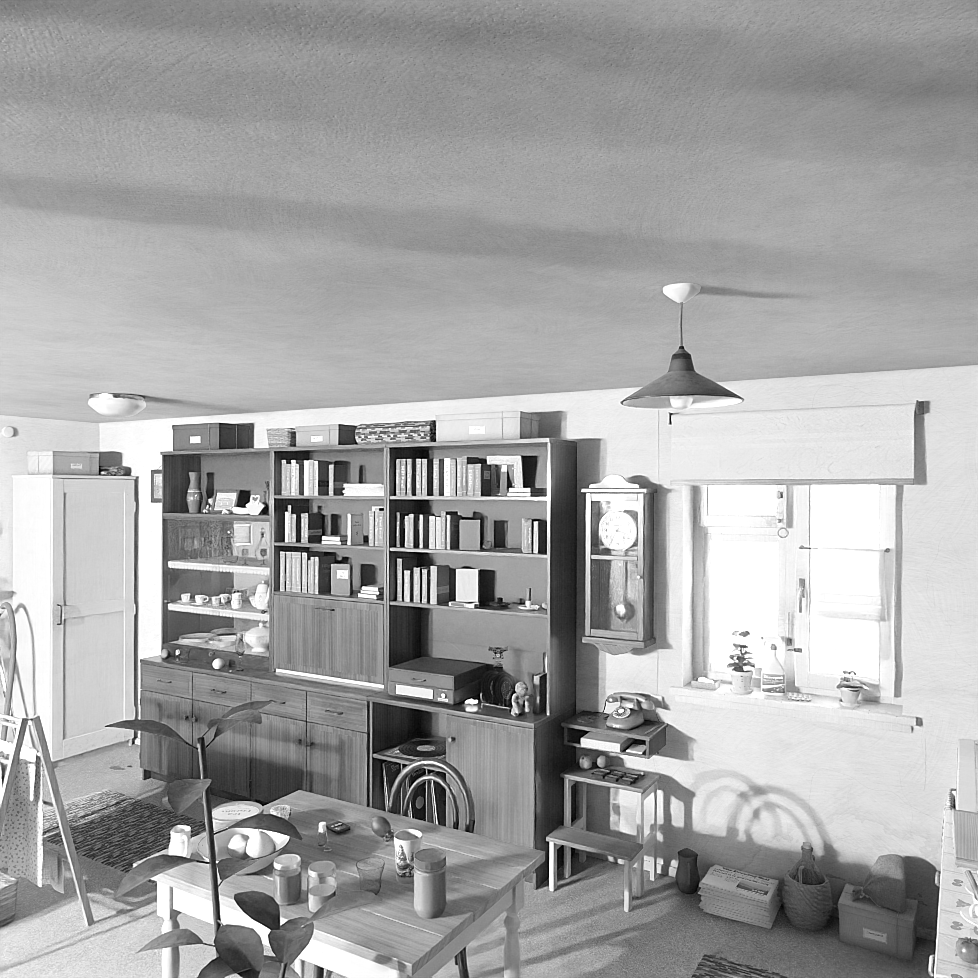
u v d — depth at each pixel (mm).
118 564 5821
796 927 3471
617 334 2667
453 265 1866
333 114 1123
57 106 1103
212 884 1755
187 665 5012
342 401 4646
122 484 5837
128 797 4912
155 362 3273
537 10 880
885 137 1190
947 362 3209
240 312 2359
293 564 4823
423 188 1395
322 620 4633
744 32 921
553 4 869
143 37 935
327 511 5014
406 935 2024
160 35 930
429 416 4660
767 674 3756
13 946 3306
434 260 1826
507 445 4161
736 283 2017
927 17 890
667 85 1041
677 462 3863
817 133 1177
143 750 5185
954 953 1758
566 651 4070
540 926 3472
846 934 3347
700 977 3102
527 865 2408
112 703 5784
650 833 3873
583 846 3688
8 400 4650
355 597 4554
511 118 1133
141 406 4386
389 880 2312
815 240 1673
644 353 3026
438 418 4238
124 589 5857
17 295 2164
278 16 893
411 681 4183
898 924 3241
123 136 1195
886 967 3179
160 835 4369
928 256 1783
